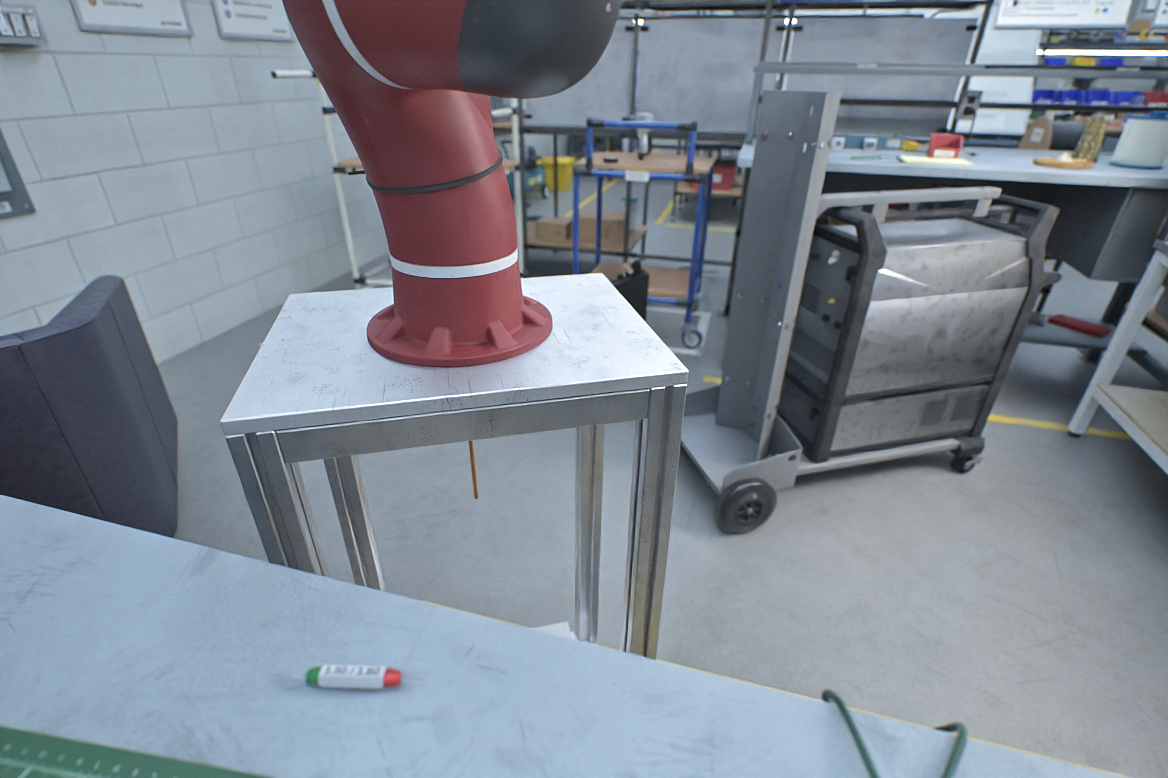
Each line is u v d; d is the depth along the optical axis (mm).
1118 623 1440
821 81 2840
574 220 2690
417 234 561
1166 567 1605
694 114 3060
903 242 1571
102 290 1491
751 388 1876
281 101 3078
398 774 275
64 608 356
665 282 2901
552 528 1719
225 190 2827
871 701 1257
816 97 1423
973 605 1485
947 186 2580
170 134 2522
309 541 584
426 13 359
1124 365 2711
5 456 1109
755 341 1800
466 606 1468
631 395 587
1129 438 2169
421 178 537
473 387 551
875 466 2002
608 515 1771
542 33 348
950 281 1592
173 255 2616
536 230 3662
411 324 611
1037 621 1444
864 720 300
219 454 2025
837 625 1428
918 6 2798
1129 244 2002
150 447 1461
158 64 2429
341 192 2879
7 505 438
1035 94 4368
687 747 287
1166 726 1214
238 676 318
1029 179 1960
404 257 581
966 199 1621
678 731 294
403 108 494
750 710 304
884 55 2725
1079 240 2181
